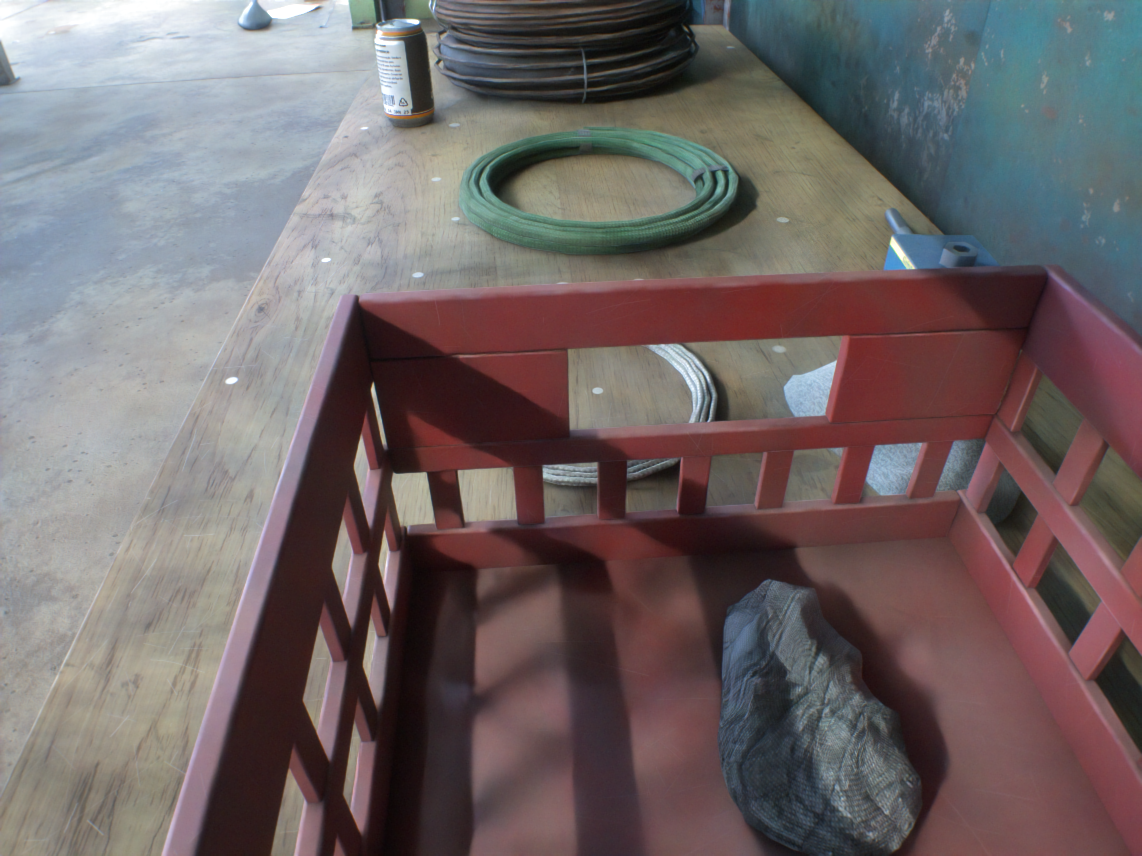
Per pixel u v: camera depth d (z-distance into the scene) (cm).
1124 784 28.6
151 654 37.6
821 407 49.8
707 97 110.2
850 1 99.1
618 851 29.1
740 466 48.1
